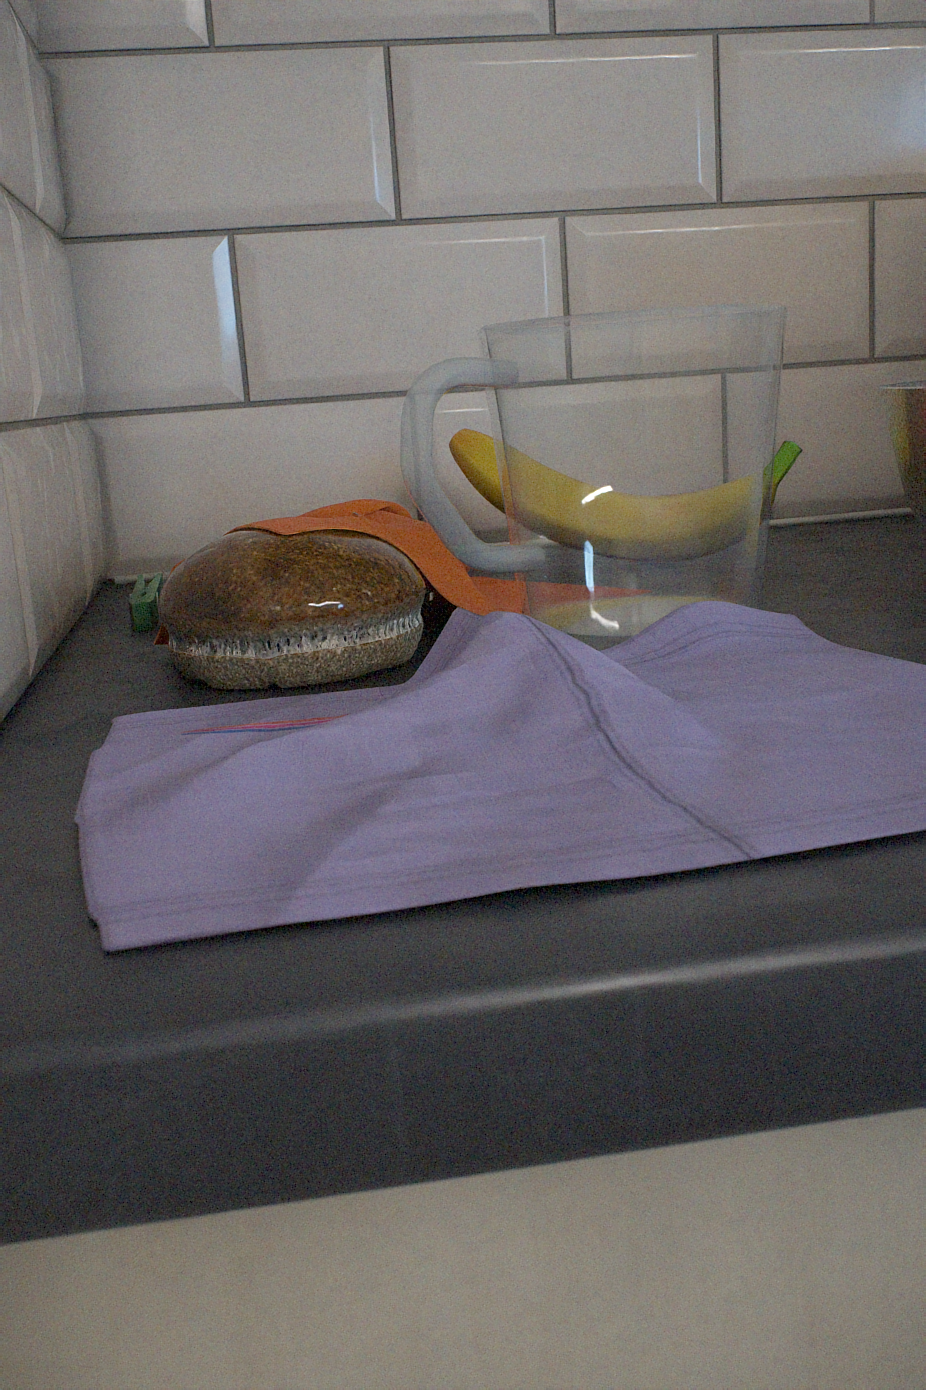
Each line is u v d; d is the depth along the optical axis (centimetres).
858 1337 29.3
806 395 85.5
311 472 81.9
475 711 39.2
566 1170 27.3
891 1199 28.6
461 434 76.0
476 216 80.6
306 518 52.7
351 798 34.6
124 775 38.5
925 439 50.3
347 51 77.3
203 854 31.3
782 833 30.1
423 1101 24.3
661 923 26.2
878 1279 29.0
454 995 24.1
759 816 31.3
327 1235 26.8
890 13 81.5
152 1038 23.4
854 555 72.2
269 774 36.2
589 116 79.9
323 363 80.6
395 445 82.4
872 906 26.3
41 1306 26.2
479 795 34.1
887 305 85.2
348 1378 27.6
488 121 79.1
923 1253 29.1
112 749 40.4
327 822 33.0
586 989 24.4
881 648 49.1
